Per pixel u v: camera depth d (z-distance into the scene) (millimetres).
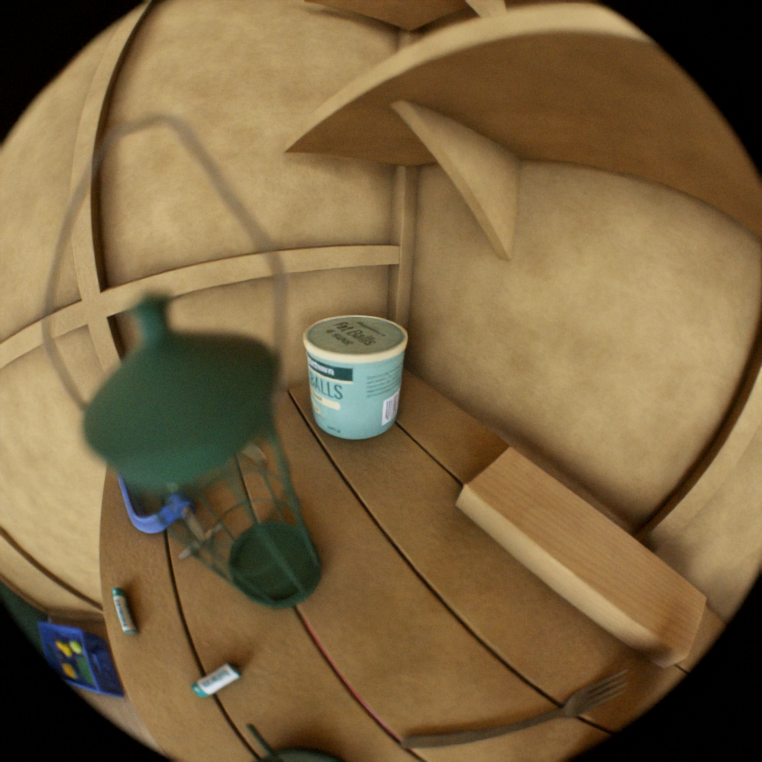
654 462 181
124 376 65
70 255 171
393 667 120
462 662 118
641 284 170
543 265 268
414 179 379
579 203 198
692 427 135
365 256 408
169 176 216
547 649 108
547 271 266
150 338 72
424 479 293
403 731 63
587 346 247
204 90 165
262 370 91
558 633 118
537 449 337
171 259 275
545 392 311
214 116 200
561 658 94
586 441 267
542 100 81
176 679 66
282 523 216
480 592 174
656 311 162
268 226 332
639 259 163
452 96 110
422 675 112
